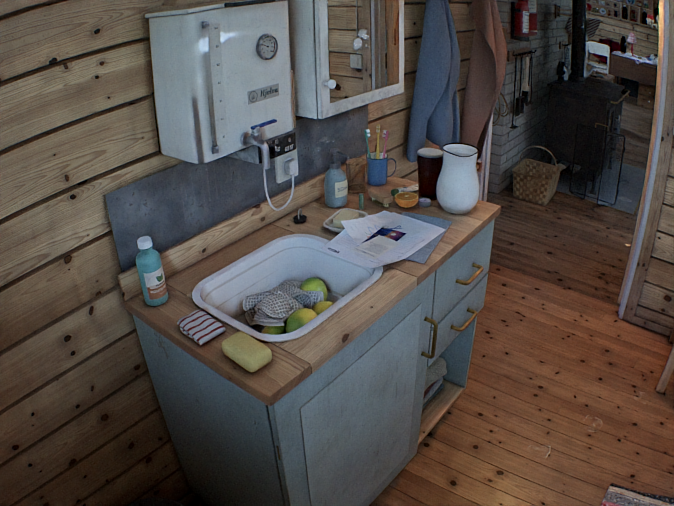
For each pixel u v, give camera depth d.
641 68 6.575
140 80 1.117
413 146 2.050
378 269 1.336
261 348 1.028
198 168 1.318
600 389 2.071
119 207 1.158
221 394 1.121
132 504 1.351
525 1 3.288
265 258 1.439
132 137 1.152
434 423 1.868
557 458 1.773
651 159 2.196
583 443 1.819
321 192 1.732
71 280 1.118
